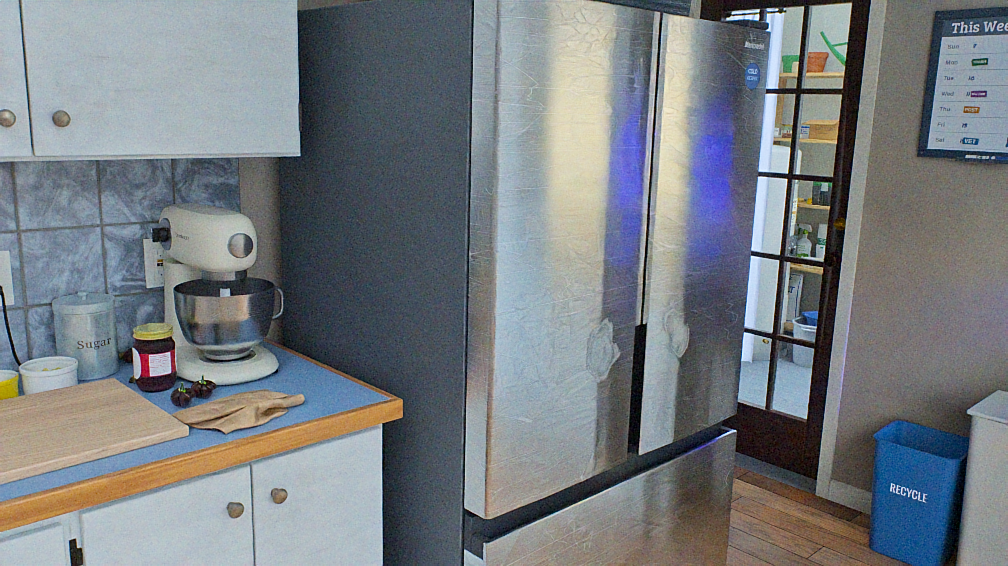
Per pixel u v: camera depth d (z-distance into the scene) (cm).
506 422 156.7
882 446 280.4
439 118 153.7
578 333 166.4
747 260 208.8
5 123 135.3
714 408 209.0
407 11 156.8
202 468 136.8
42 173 170.9
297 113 174.0
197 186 193.9
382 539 172.6
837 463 324.6
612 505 185.4
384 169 168.4
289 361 186.4
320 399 162.7
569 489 181.1
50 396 154.9
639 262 177.5
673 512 203.9
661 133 175.2
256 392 156.2
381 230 171.8
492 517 158.6
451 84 150.0
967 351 284.9
